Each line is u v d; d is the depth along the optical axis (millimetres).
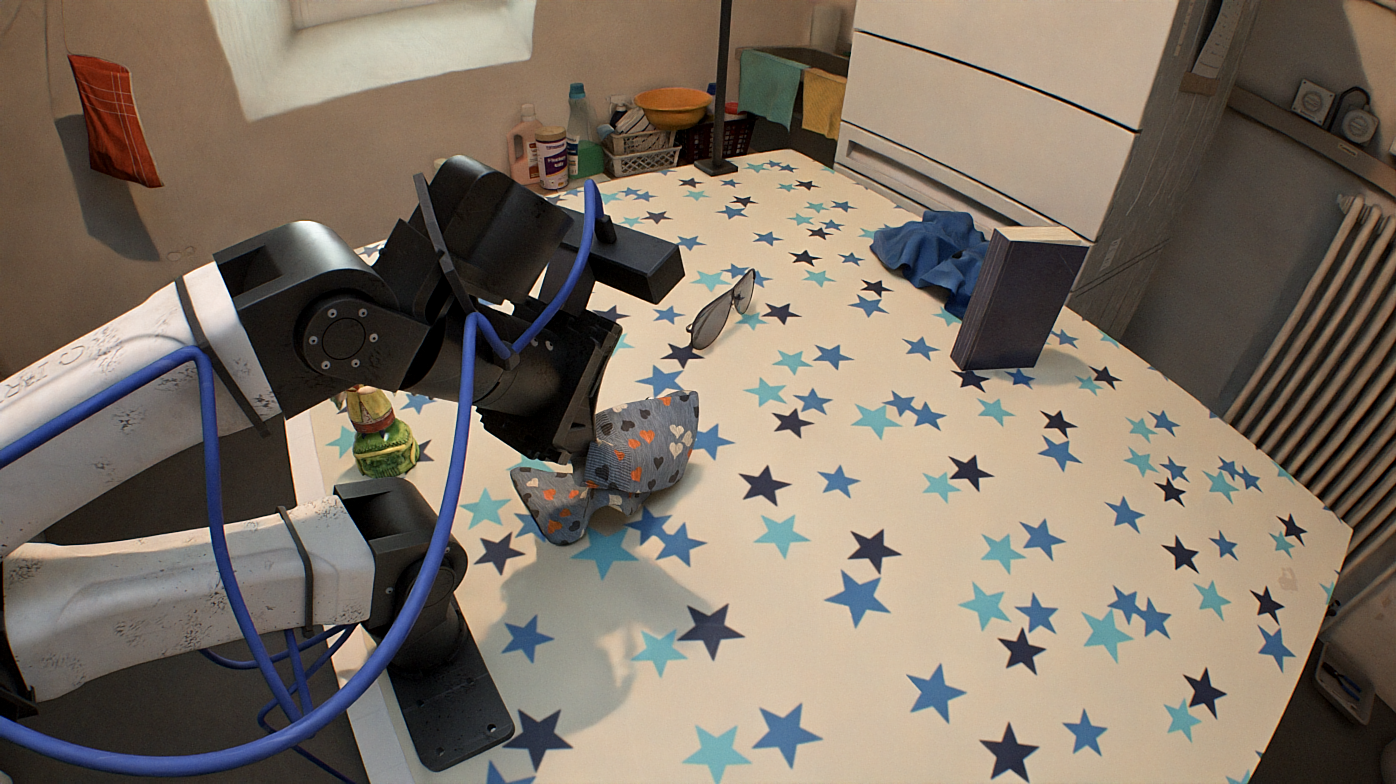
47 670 179
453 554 358
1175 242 1438
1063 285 633
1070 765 377
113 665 214
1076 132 823
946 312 798
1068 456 611
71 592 194
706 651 447
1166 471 600
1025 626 465
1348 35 823
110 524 1442
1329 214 1041
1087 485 582
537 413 377
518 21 1867
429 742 370
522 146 2045
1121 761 375
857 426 630
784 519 540
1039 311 657
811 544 522
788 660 444
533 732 393
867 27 1050
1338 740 1091
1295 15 907
